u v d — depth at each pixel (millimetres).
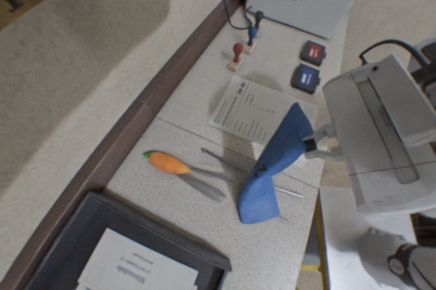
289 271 311
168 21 364
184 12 401
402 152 146
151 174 366
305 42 582
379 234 498
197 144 401
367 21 844
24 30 158
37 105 201
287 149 234
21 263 236
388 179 144
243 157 396
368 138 168
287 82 498
